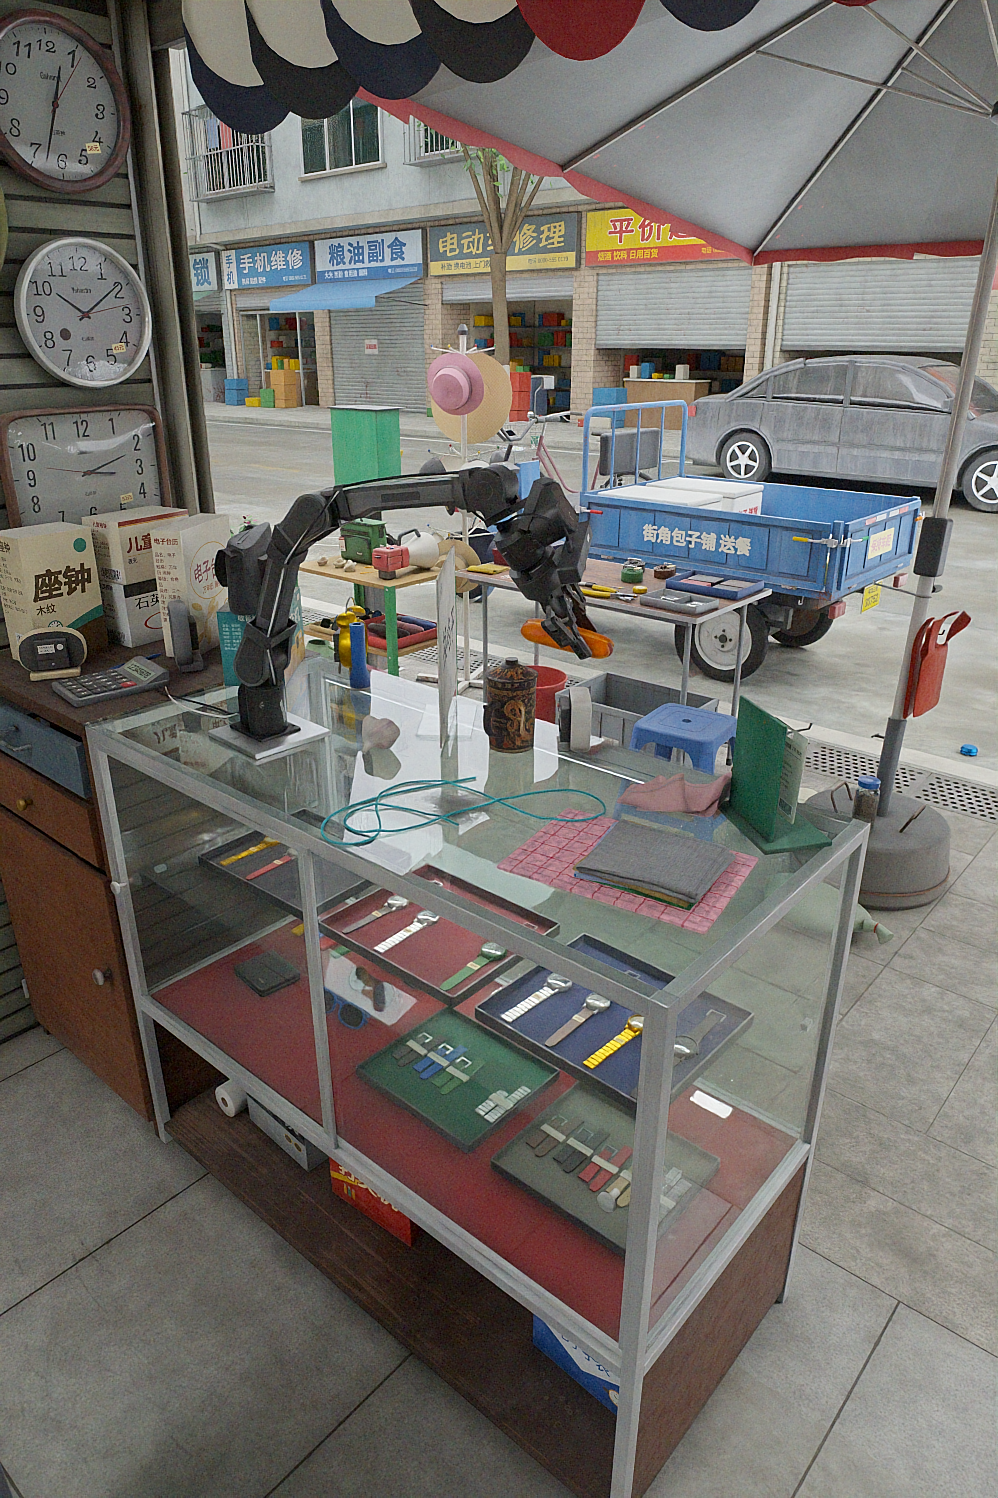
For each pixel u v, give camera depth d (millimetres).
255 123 1521
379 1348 1646
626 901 1157
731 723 3128
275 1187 1900
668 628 5789
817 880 1246
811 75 3054
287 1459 1475
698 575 3786
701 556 4651
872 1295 1733
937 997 2533
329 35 1274
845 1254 1814
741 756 1333
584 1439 1452
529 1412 1490
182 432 2267
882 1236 1850
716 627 4820
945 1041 2372
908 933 2810
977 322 2624
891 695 4696
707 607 3358
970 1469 1451
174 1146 2068
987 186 3538
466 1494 1429
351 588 6738
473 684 4802
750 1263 1497
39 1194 1945
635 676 4965
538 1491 1432
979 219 3749
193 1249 1829
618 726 3752
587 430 4888
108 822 1769
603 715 3783
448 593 1634
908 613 6111
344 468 4676
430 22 1192
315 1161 1943
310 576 7087
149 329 2135
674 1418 1408
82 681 1867
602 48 1126
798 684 4847
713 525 4561
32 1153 2045
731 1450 1485
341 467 4688
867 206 3891
